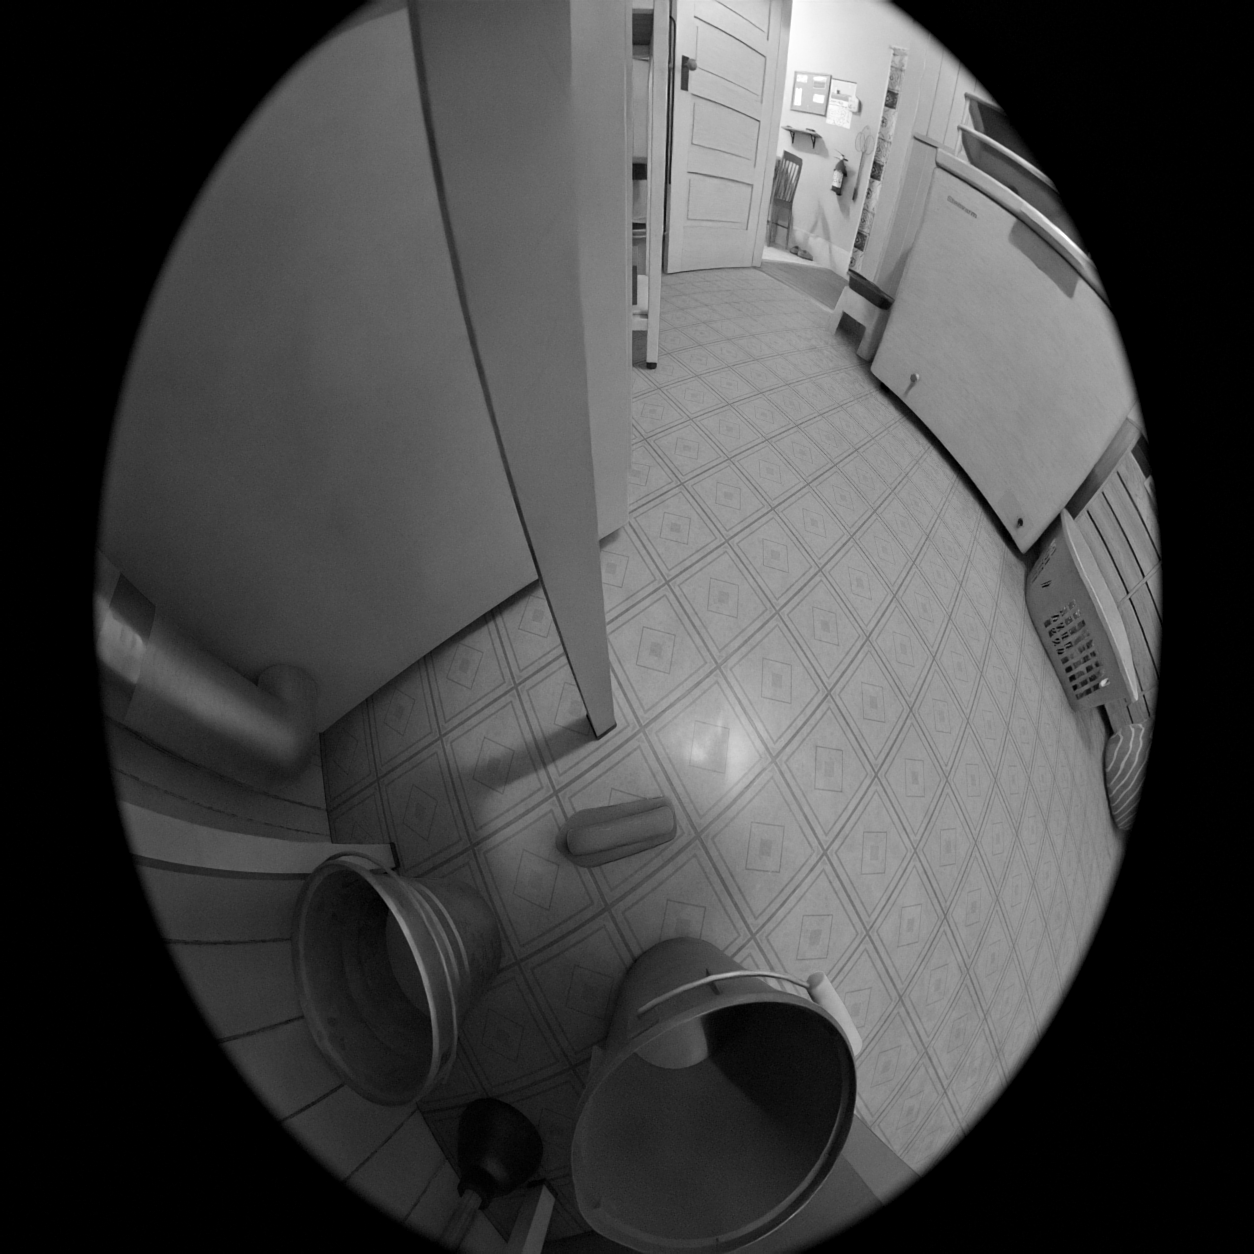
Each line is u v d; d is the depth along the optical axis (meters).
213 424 0.102
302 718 0.274
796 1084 0.134
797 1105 0.117
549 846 0.381
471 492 0.349
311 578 0.257
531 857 0.373
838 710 0.451
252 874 0.116
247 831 0.181
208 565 0.143
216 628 0.173
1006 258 0.274
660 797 0.381
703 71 0.651
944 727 0.416
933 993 0.211
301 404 0.164
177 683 0.092
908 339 0.742
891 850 0.343
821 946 0.300
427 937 0.186
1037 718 0.375
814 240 2.187
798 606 0.536
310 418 0.177
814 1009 0.125
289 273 0.099
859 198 1.545
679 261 1.394
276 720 0.224
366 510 0.269
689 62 0.579
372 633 0.366
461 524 0.367
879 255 0.924
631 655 0.501
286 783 0.231
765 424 0.773
